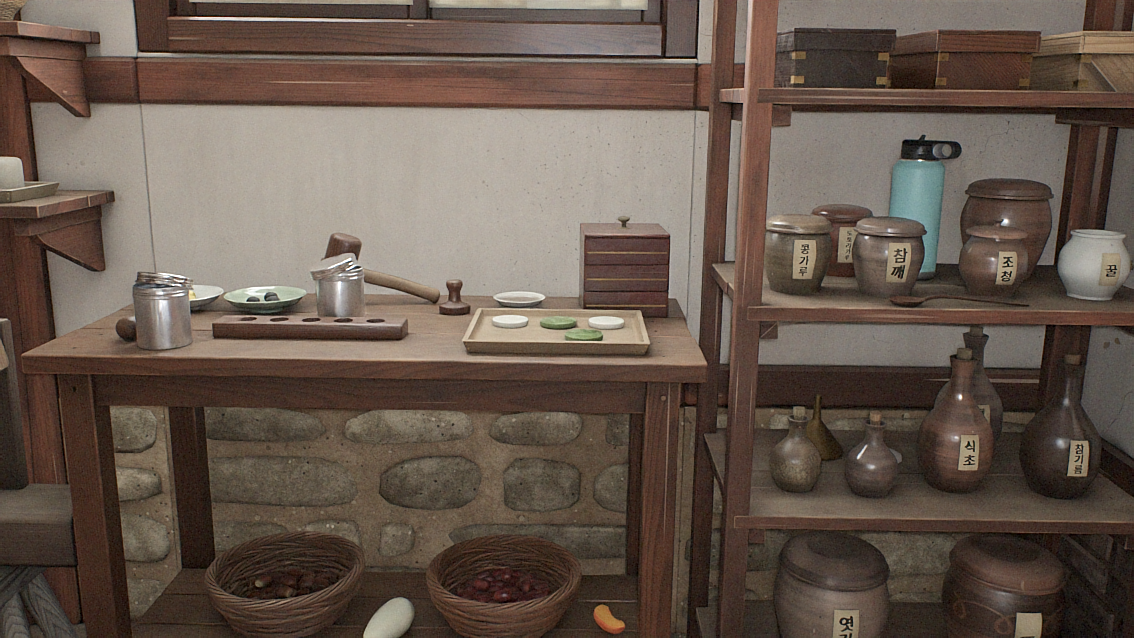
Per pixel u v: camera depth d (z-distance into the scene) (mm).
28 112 1956
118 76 1929
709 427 1984
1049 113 1931
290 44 1912
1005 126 1946
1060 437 1645
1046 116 1940
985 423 1679
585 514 2128
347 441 2096
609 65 1917
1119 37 1491
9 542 1618
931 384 2052
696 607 2074
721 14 1804
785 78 1560
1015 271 1567
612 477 2091
